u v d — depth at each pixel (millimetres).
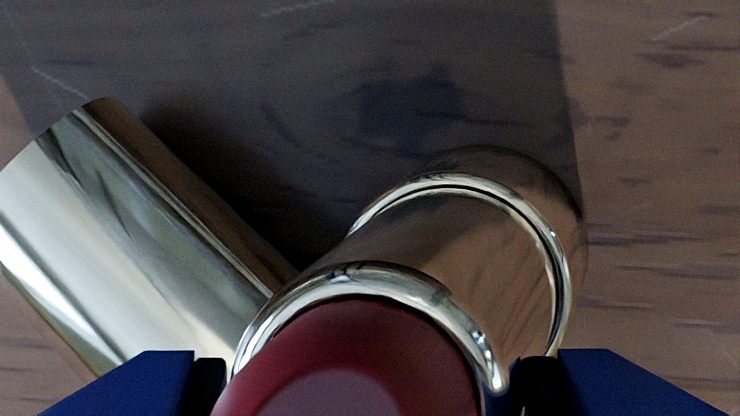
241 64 146
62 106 149
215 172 147
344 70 144
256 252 134
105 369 131
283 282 133
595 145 140
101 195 131
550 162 141
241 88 146
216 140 147
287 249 147
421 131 143
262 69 145
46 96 150
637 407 88
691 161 139
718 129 138
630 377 94
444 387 83
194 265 130
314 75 144
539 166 139
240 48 145
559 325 122
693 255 140
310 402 75
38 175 131
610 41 139
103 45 148
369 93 144
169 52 147
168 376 95
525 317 101
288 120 145
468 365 90
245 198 147
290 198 146
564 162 141
